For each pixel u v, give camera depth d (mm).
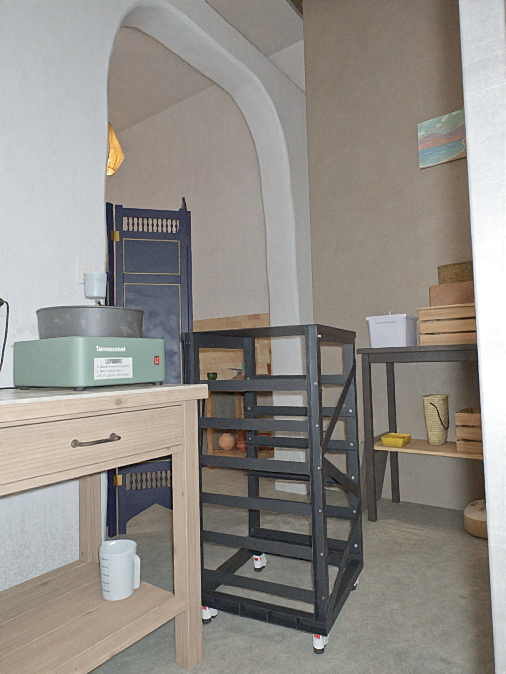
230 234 4548
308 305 3300
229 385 1591
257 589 1515
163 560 2130
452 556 2089
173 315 2624
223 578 1573
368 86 3141
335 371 3228
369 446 2584
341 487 3175
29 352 1340
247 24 3908
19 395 1105
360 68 3180
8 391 1318
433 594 1758
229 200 4569
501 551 313
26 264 1623
